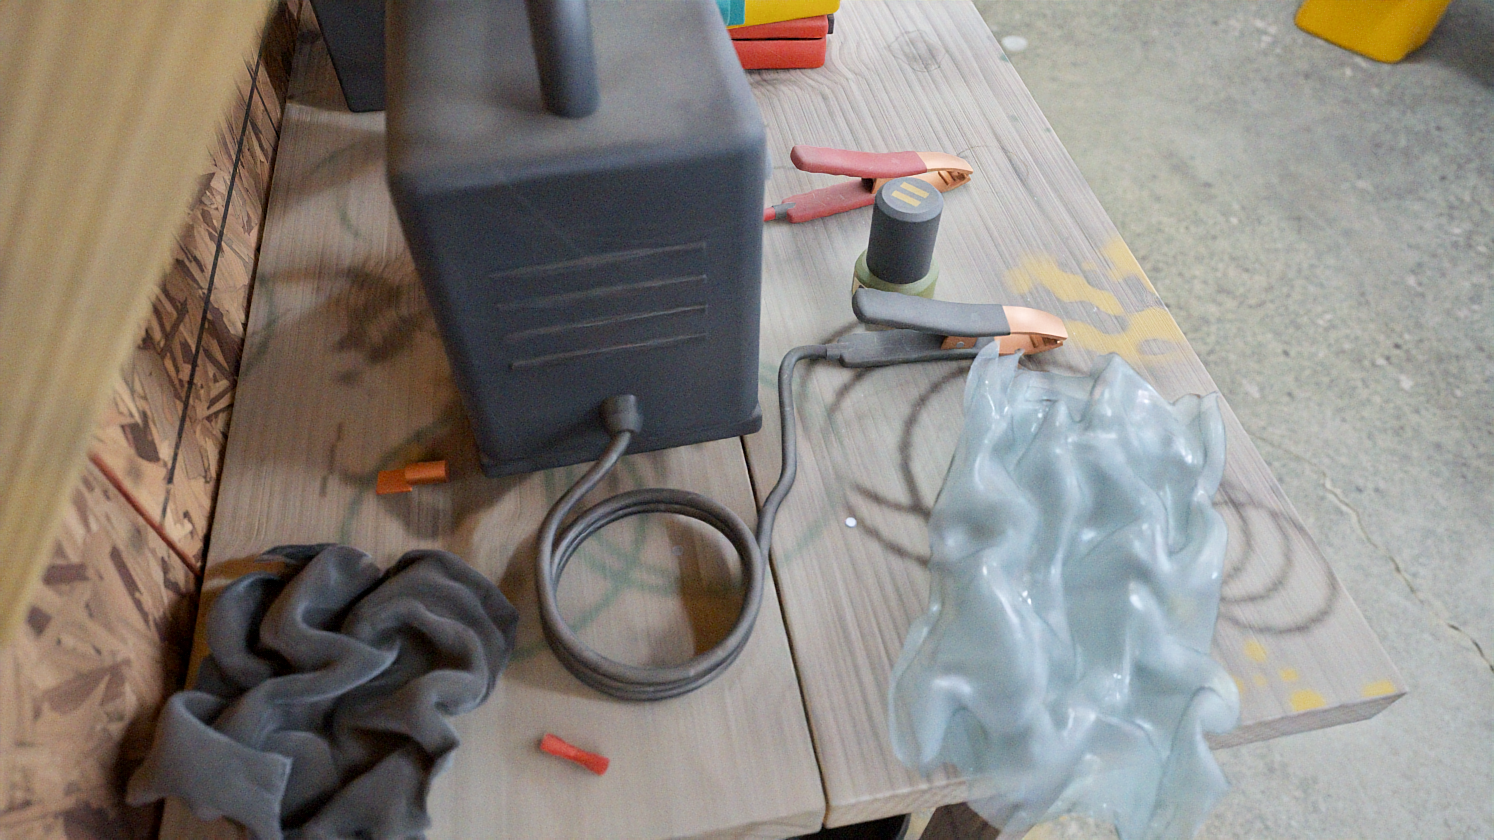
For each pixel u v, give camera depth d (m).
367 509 0.550
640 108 0.412
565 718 0.477
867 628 0.510
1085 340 0.641
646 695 0.477
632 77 0.426
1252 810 1.381
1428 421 1.828
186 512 0.524
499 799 0.453
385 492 0.554
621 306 0.468
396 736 0.462
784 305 0.656
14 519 0.257
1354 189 2.253
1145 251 2.108
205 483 0.552
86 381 0.224
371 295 0.655
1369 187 2.259
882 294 0.592
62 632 0.400
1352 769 1.419
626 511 0.543
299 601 0.470
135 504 0.473
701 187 0.423
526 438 0.530
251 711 0.435
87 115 0.175
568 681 0.489
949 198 0.729
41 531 0.263
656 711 0.480
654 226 0.434
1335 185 2.261
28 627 0.378
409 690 0.449
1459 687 1.501
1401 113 2.445
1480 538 1.669
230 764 0.410
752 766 0.464
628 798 0.454
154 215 0.194
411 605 0.486
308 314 0.643
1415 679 1.508
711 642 0.503
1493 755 1.436
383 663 0.467
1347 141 2.368
